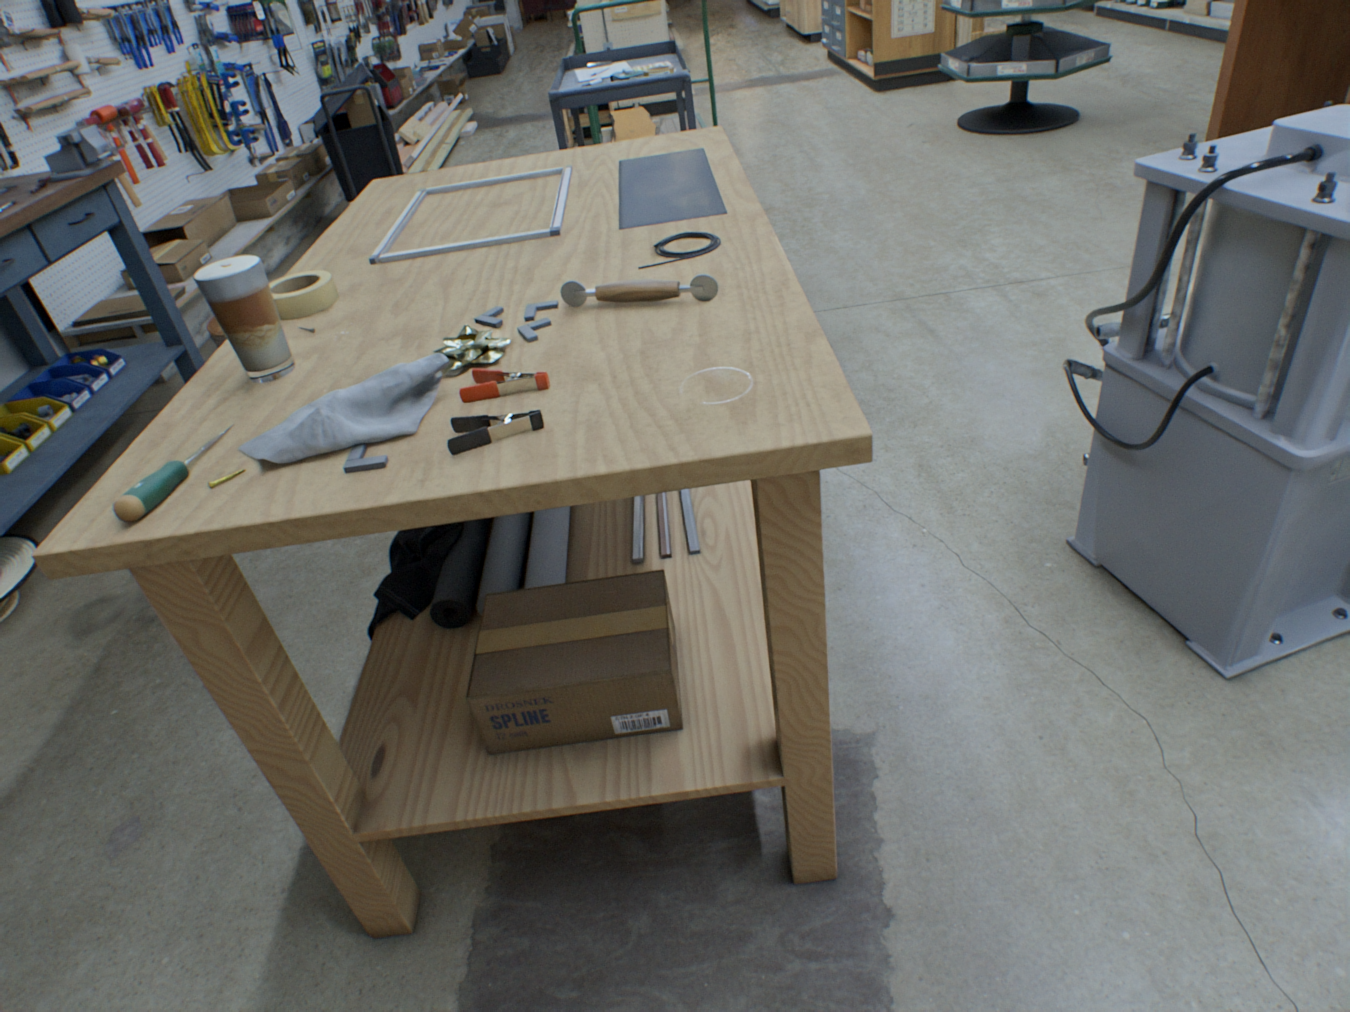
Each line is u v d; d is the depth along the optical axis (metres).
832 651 1.710
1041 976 1.164
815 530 0.924
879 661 1.672
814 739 1.123
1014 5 4.266
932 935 1.228
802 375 0.918
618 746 1.245
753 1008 1.178
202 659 0.974
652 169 1.719
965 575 1.841
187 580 0.909
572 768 1.223
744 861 1.362
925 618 1.751
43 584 2.272
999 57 4.610
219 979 1.310
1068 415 2.301
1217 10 6.059
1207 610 1.535
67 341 3.206
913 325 2.873
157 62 4.087
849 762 1.490
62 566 0.832
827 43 7.209
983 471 2.142
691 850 1.390
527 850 1.428
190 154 4.270
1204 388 1.439
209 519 0.833
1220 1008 1.104
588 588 1.352
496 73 9.337
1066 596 1.749
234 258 1.051
